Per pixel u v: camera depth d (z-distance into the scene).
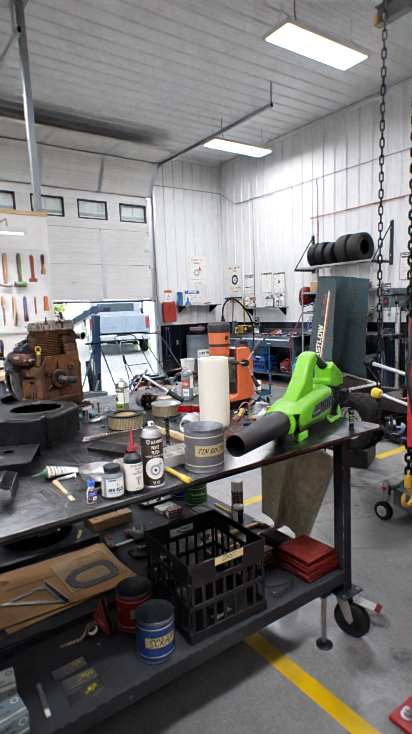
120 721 1.677
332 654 1.947
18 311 4.713
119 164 8.278
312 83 6.497
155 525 2.480
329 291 3.598
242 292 9.710
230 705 1.722
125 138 8.257
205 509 2.582
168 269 9.399
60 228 8.049
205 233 9.841
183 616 1.632
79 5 4.710
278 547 2.049
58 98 6.670
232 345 6.728
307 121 7.780
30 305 4.774
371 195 7.097
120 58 5.645
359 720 1.648
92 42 5.338
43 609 1.802
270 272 8.961
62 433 1.832
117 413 2.108
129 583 1.773
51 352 2.286
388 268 7.001
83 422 2.168
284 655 1.948
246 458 1.592
